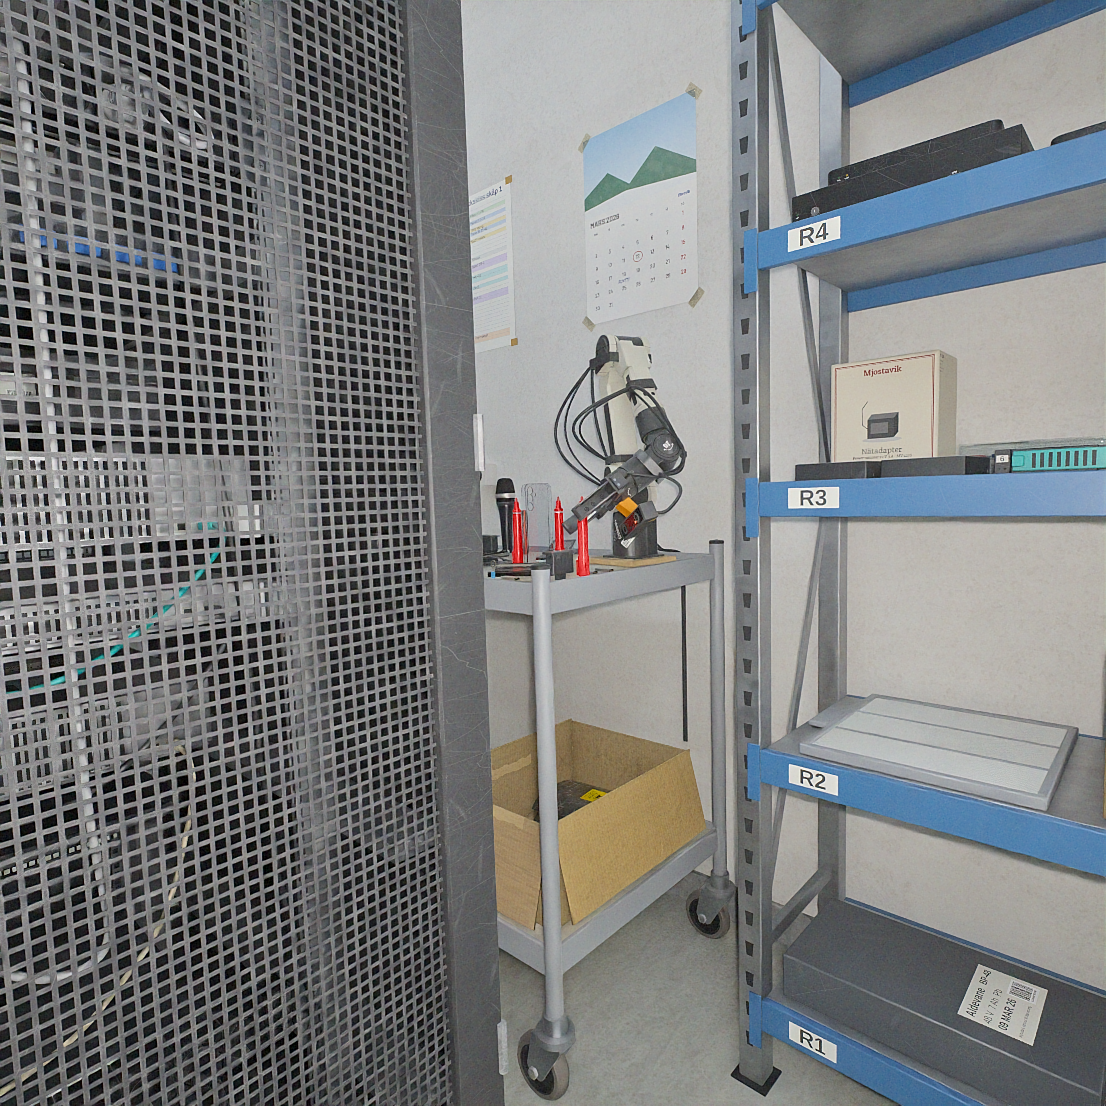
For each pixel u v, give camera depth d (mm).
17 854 471
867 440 1105
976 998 968
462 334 728
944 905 1220
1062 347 1042
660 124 1470
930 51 1108
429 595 721
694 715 1538
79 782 496
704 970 1356
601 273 1607
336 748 1003
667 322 1501
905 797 900
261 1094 605
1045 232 955
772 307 1340
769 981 1089
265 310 584
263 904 600
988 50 1060
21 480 601
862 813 1304
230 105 1058
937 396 1033
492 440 1907
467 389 735
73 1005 983
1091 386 1023
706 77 1392
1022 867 1135
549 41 1655
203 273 546
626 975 1349
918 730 1064
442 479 715
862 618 1274
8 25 452
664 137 1466
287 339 732
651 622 1596
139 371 515
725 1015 1239
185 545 1335
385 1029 699
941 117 1123
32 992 480
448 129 705
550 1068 1044
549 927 1030
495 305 1852
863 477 958
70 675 490
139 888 1281
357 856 988
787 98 1287
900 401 1068
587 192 1615
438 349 705
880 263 1067
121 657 513
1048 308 1050
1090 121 999
